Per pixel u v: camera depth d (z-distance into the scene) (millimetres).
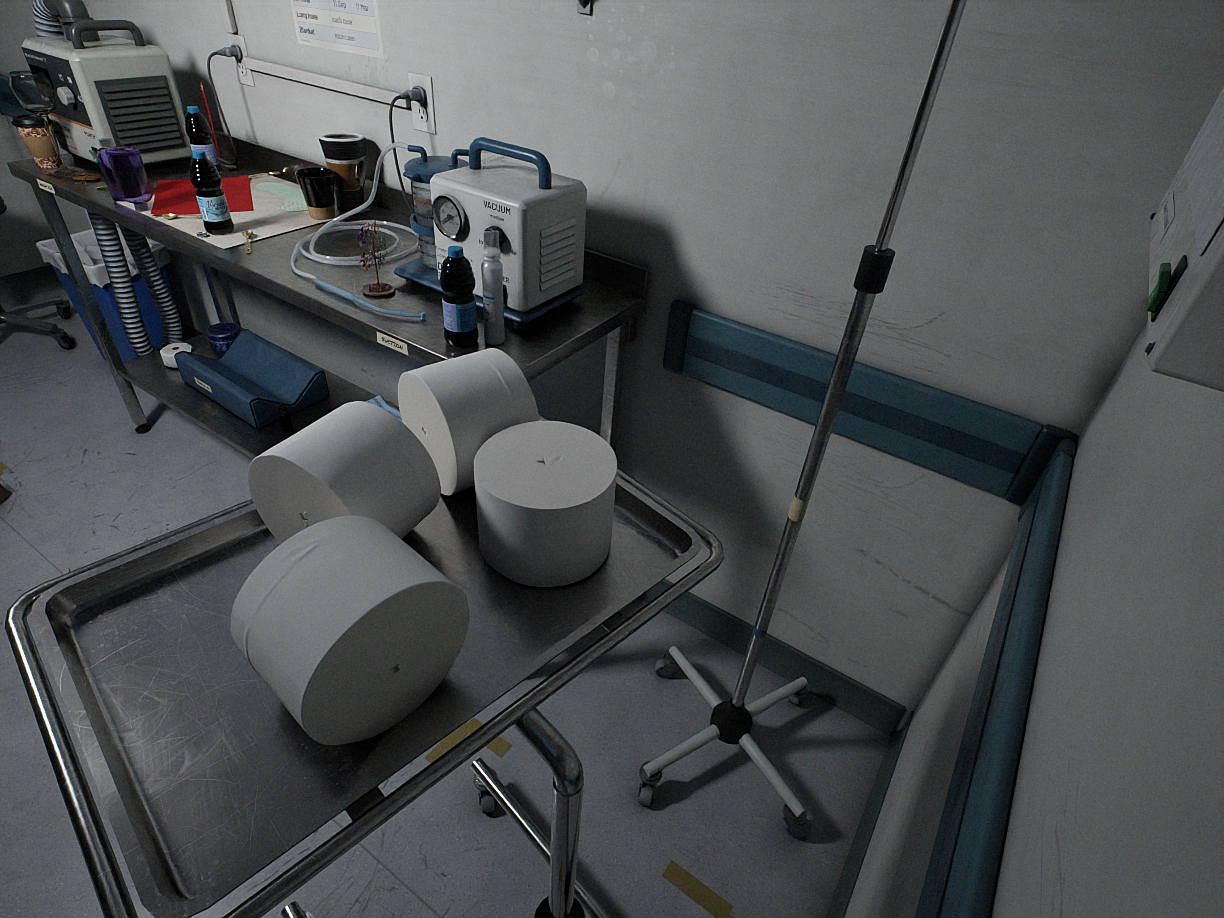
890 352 1175
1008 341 1063
